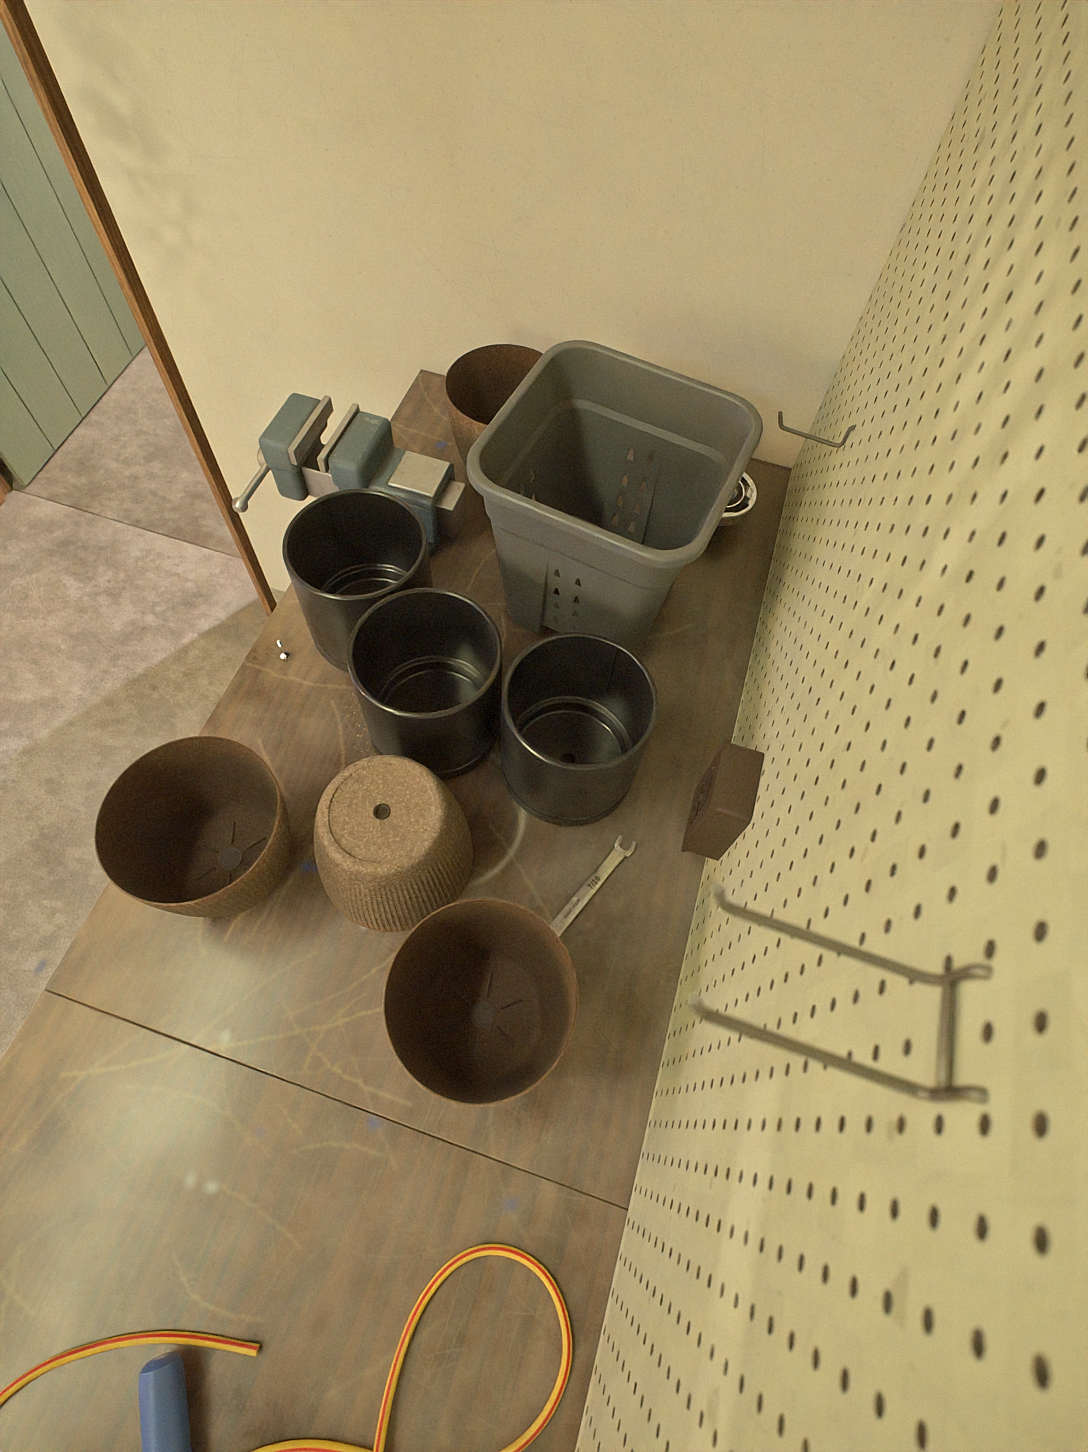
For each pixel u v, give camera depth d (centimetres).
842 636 53.6
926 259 63.8
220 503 164.9
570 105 81.7
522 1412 59.9
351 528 88.7
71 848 170.3
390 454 95.8
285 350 122.9
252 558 182.7
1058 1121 18.8
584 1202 66.8
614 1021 73.9
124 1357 60.2
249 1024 72.1
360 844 67.8
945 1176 22.7
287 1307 62.2
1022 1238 18.8
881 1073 24.2
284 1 81.9
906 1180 24.7
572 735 87.0
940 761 31.7
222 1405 59.1
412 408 112.8
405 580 78.6
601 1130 69.5
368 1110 69.3
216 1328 61.3
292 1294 62.6
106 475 222.7
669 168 83.8
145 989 73.0
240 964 74.6
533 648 75.5
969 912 25.9
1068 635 25.0
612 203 88.6
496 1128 69.1
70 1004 72.1
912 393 54.8
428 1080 63.8
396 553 92.2
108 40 91.0
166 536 214.0
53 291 209.1
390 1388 59.4
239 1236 64.3
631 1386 48.8
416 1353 61.3
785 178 81.1
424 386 115.2
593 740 86.8
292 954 75.3
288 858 77.4
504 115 84.5
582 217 91.0
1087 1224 17.0
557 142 85.1
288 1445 57.7
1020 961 22.3
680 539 96.1
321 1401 59.6
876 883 34.5
